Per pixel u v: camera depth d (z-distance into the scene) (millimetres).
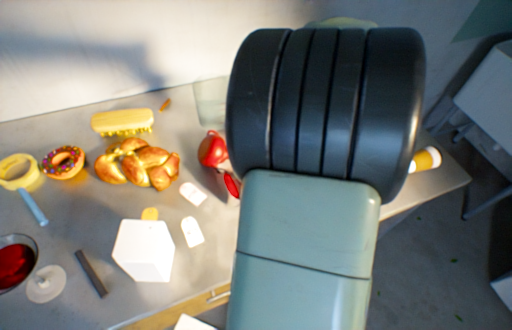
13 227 693
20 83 809
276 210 154
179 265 673
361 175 141
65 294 622
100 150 834
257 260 158
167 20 830
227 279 664
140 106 941
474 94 1527
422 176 868
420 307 1516
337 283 147
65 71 831
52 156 770
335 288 147
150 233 559
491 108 1470
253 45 152
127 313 611
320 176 148
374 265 1622
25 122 870
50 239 684
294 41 149
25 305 605
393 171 135
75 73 847
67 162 804
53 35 747
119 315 607
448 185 857
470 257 1690
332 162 142
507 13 1460
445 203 1884
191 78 1021
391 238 1720
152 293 636
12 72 778
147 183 749
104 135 865
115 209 738
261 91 143
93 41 797
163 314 1233
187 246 699
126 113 854
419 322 1475
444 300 1545
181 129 900
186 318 660
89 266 645
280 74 142
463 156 2121
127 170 728
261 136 147
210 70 1026
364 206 142
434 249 1702
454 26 1378
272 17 956
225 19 897
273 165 155
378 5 1093
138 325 1204
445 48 1494
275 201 154
